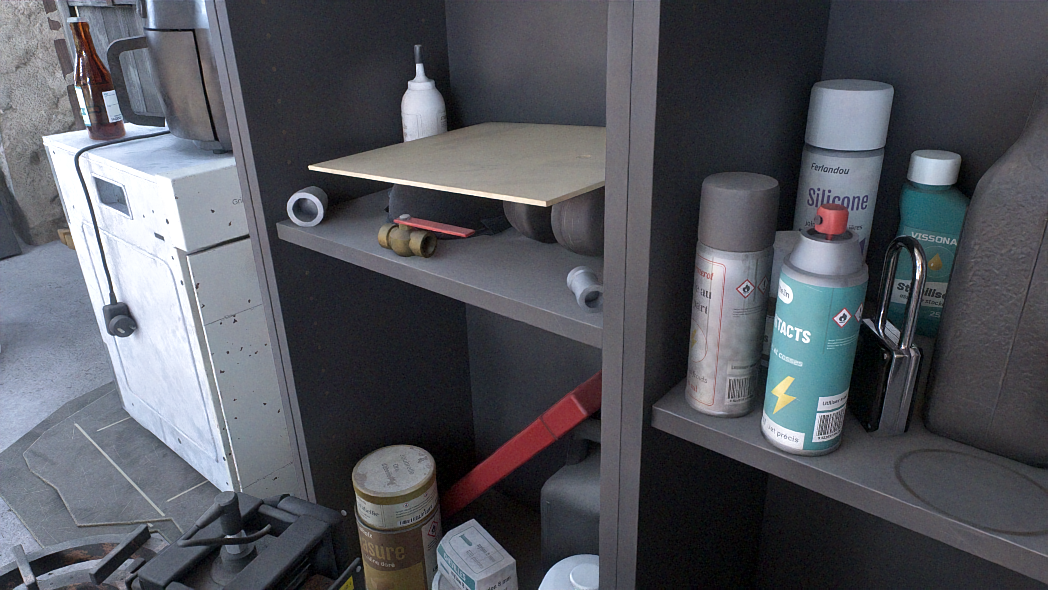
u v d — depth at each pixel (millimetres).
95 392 1614
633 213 472
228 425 1088
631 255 485
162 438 1402
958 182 605
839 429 474
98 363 1749
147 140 1236
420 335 1003
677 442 589
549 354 984
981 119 580
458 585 865
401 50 861
